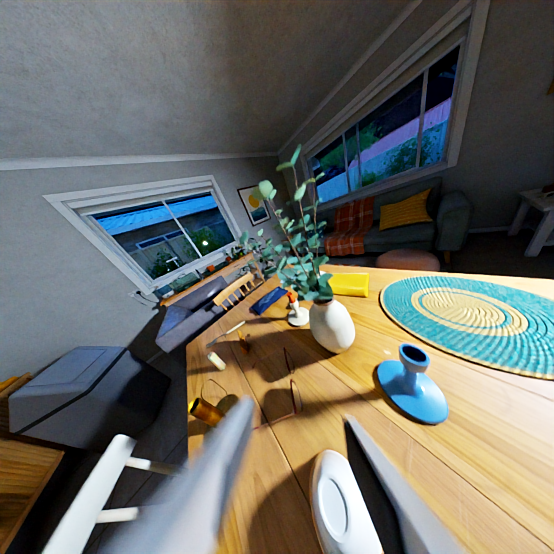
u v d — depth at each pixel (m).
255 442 0.254
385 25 1.192
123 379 0.961
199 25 0.762
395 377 0.250
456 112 1.218
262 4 0.784
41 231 1.119
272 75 1.201
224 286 1.636
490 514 0.141
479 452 0.170
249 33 0.879
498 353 0.233
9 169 1.010
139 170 1.464
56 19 0.584
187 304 1.354
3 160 0.977
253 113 1.520
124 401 0.904
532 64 0.940
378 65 1.373
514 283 0.324
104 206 1.353
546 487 0.142
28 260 1.093
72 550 0.220
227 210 2.144
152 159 1.517
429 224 1.288
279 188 2.865
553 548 0.122
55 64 0.690
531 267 0.954
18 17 0.550
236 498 0.208
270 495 0.200
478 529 0.138
